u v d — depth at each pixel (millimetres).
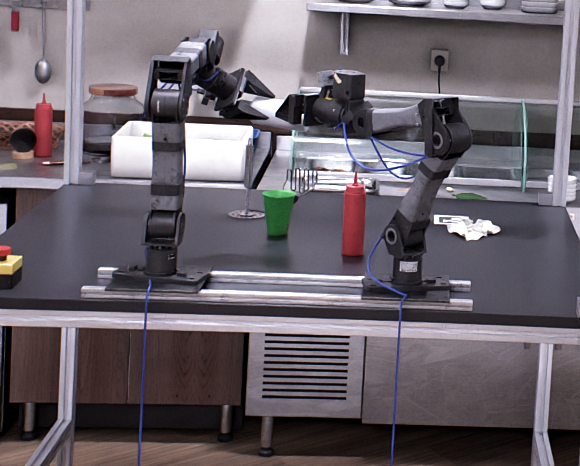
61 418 3933
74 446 4279
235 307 2867
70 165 3851
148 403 4294
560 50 4836
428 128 2840
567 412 4271
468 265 3266
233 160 4214
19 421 4372
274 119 3251
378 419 4226
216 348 4286
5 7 4667
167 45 4726
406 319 2894
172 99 2862
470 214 3781
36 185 4146
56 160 4387
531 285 3134
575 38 3880
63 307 2844
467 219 3594
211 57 3111
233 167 4217
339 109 3055
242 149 4213
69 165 3843
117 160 4181
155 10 4706
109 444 4304
